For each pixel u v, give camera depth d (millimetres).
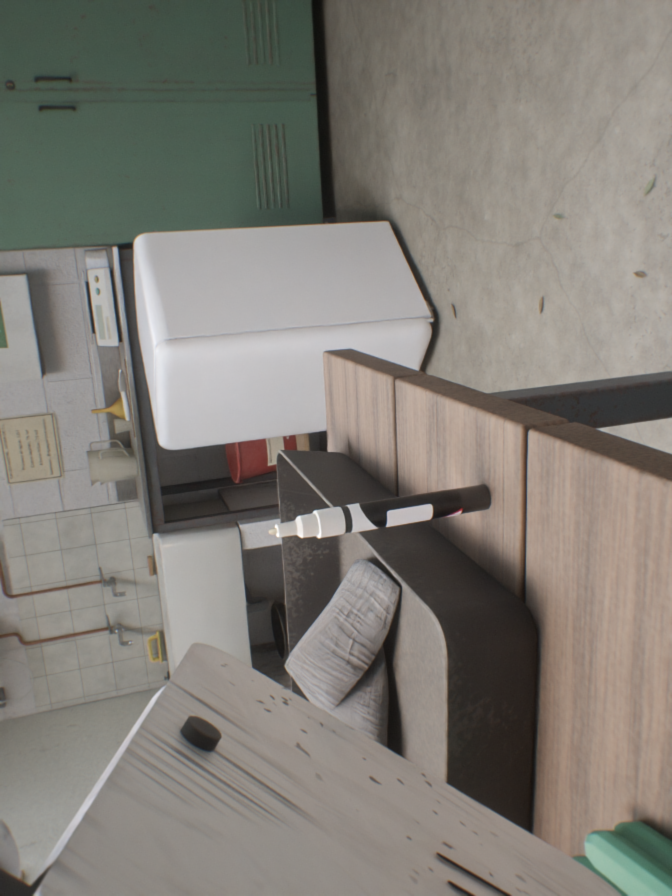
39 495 3356
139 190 2763
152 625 3644
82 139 2668
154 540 3432
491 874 94
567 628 377
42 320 3190
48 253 3137
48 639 3491
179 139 2763
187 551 3032
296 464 625
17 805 2986
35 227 2690
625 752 345
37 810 2953
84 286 2913
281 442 3199
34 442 3291
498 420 416
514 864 103
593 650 358
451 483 482
